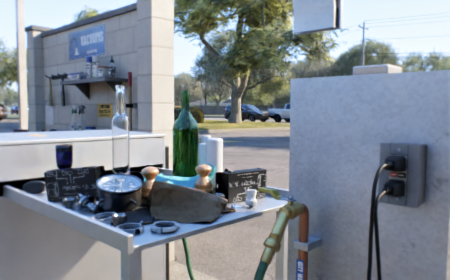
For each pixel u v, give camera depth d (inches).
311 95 37.68
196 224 34.92
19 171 48.36
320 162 37.36
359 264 35.15
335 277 36.85
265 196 45.93
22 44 192.14
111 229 30.26
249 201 40.63
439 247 30.55
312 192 38.11
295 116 39.03
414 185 29.70
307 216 36.22
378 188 31.62
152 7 111.91
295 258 39.85
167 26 115.99
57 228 52.12
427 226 31.08
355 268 35.43
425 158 30.56
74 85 147.43
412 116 31.46
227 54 874.62
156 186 37.04
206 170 42.81
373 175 33.88
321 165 37.30
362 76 34.13
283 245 44.48
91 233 32.43
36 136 55.64
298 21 28.05
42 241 50.82
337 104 35.87
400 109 32.07
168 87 117.49
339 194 36.16
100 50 139.67
